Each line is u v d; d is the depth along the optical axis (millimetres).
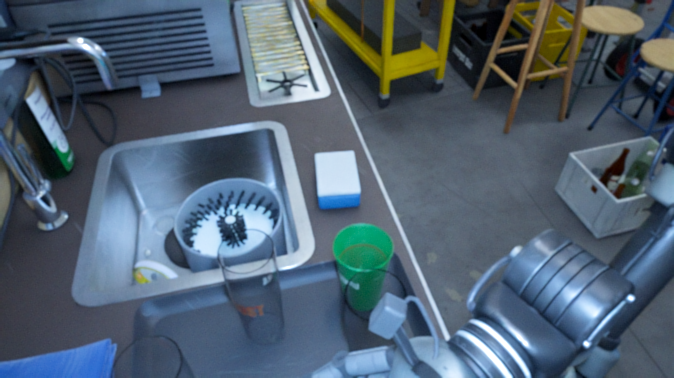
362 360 389
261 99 1093
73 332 642
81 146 934
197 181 1018
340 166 817
